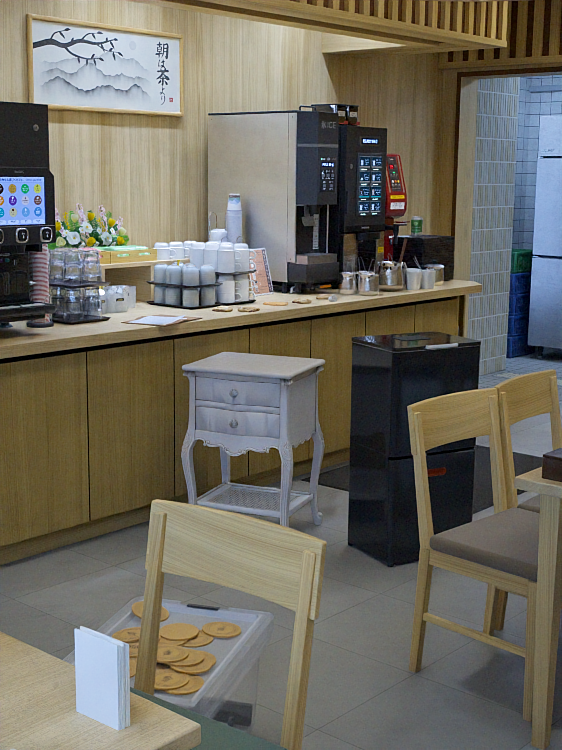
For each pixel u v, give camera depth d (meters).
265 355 4.632
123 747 1.436
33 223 4.013
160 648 2.685
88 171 5.397
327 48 6.548
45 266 4.357
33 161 4.064
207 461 4.820
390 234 6.284
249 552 2.122
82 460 4.291
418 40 6.032
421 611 3.244
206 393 4.380
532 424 6.590
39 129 4.065
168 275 5.072
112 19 5.388
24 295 4.291
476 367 4.211
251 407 4.304
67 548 4.342
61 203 5.301
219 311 4.931
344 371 5.475
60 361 4.149
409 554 4.203
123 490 4.472
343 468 5.542
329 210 5.880
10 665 1.670
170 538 2.221
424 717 3.025
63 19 5.144
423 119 7.449
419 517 3.207
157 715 1.521
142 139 5.628
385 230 6.223
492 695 3.157
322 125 5.495
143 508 4.665
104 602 3.804
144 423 4.511
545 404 3.759
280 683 3.216
